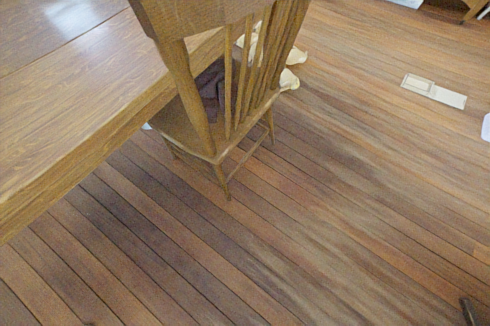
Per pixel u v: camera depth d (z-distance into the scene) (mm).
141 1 151
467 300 773
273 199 1013
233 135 639
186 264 891
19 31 387
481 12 1626
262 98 679
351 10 1661
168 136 640
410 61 1420
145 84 340
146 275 873
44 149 288
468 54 1443
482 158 1113
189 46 379
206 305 830
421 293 854
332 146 1138
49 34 386
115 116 316
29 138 295
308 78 1349
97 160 404
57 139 295
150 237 936
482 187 1046
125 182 1044
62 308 830
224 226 959
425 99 1281
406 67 1397
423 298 848
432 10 1649
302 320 811
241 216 978
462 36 1519
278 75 653
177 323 806
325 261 899
